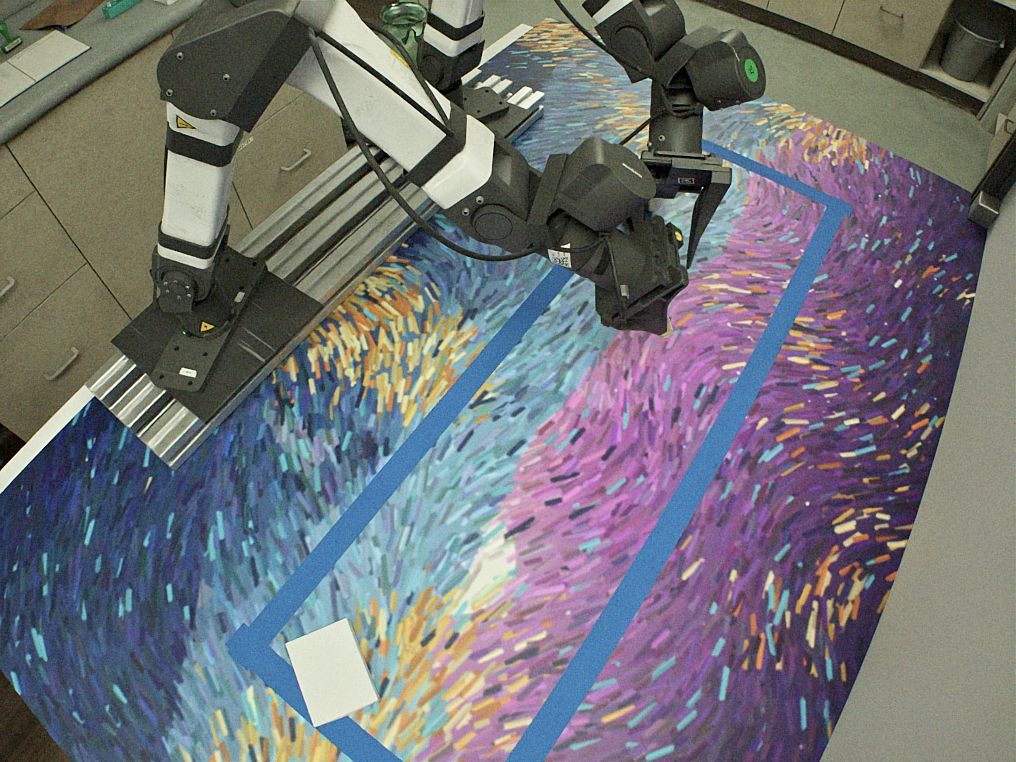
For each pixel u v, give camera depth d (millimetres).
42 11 1375
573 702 547
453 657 571
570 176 500
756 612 585
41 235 1313
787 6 2705
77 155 1295
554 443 687
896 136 2414
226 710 542
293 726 537
